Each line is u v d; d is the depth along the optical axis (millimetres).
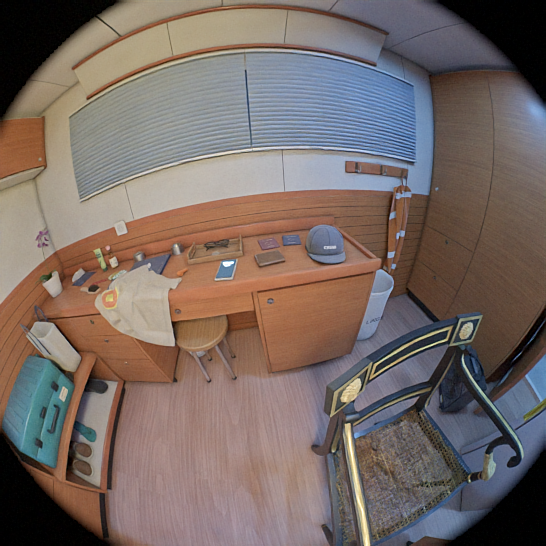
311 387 1032
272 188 958
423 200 1134
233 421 864
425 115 757
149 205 860
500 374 662
